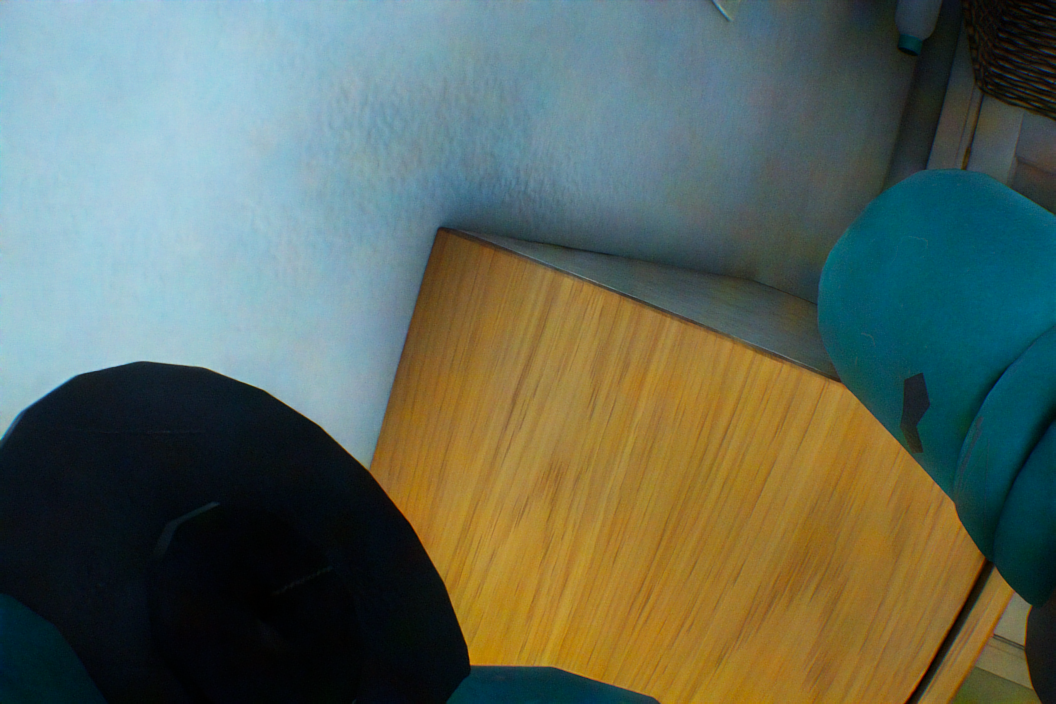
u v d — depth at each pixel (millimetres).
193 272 294
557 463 380
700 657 343
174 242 281
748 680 330
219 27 260
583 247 562
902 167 1714
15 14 190
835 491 314
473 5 372
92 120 231
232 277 312
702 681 342
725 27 636
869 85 1239
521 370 390
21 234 222
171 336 295
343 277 370
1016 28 752
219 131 280
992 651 1564
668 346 352
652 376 356
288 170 317
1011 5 751
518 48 415
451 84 382
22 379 239
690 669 345
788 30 780
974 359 52
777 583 325
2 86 197
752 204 867
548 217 507
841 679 308
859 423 309
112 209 252
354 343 394
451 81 381
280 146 308
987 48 723
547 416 383
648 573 357
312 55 303
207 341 312
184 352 303
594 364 370
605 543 368
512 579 394
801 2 788
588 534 372
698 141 671
